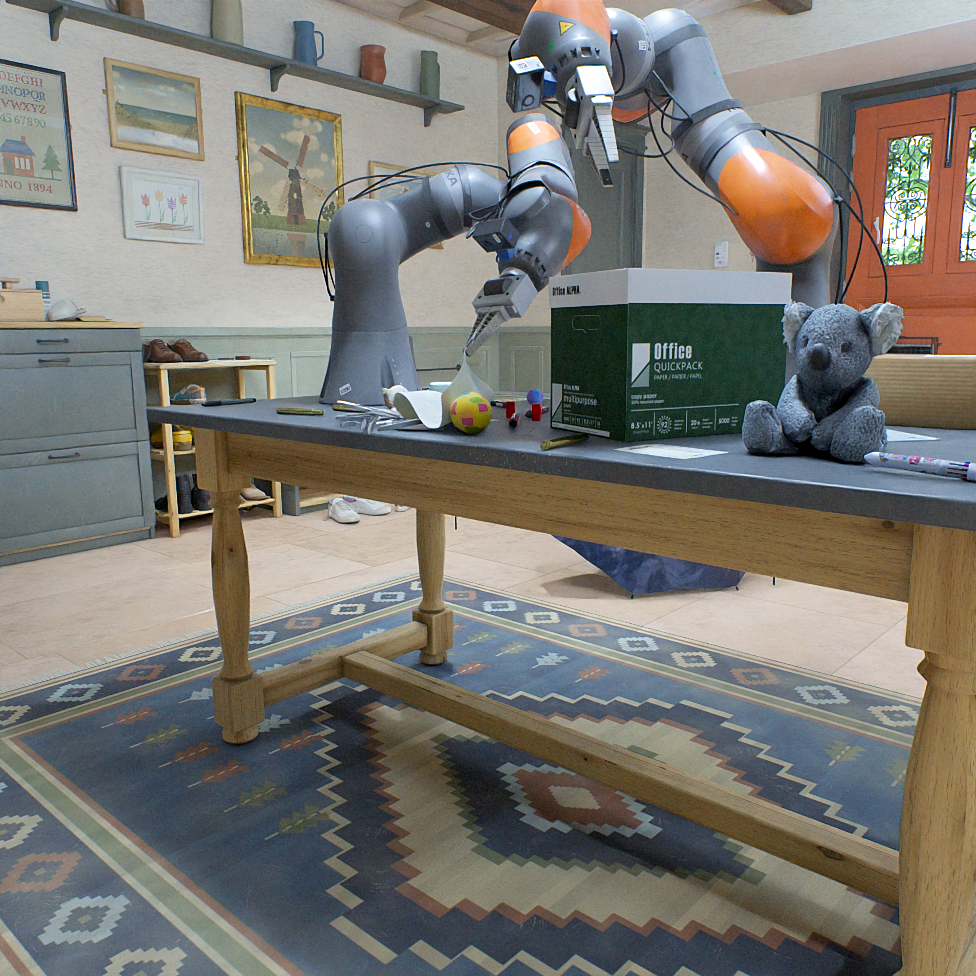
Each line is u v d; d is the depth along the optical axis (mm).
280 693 2036
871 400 1053
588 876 1483
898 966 1268
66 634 2717
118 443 3793
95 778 1824
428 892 1444
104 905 1418
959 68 4817
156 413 1824
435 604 2396
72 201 3802
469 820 1655
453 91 5428
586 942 1323
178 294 4229
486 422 1312
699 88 1591
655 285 1197
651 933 1341
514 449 1160
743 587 3153
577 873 1491
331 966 1277
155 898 1434
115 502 3814
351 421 1420
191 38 3974
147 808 1707
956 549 869
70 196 3794
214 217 4324
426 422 1364
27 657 2526
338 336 1880
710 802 1487
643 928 1353
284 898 1432
